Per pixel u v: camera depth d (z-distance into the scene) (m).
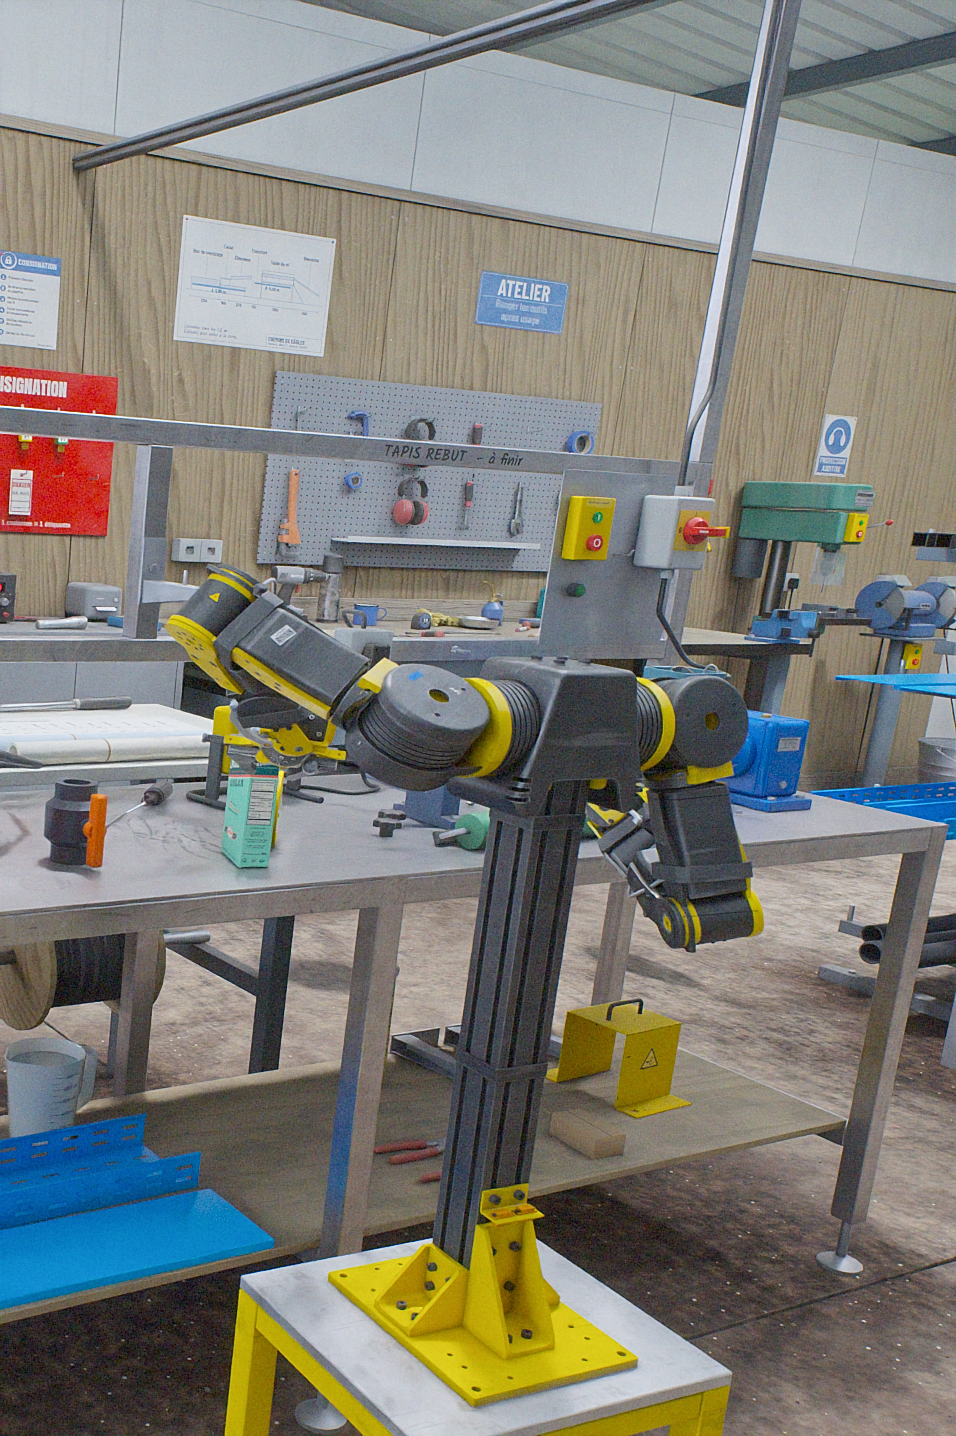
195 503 5.165
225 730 2.230
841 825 2.401
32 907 1.669
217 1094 2.525
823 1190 2.943
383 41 5.104
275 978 2.741
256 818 1.883
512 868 1.458
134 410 4.967
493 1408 1.437
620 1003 2.609
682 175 5.870
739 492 6.429
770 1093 2.691
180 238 4.898
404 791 2.460
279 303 5.129
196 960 2.956
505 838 1.465
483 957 1.513
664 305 5.966
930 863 2.460
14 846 1.939
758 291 6.188
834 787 7.216
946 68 11.862
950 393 6.913
